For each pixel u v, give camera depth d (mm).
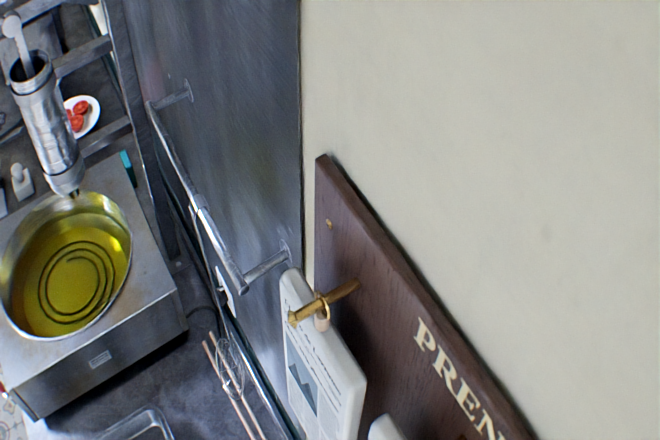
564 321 300
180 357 1412
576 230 268
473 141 322
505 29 264
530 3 242
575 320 291
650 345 241
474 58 294
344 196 474
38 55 1016
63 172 1125
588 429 307
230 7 581
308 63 483
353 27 394
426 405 470
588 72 226
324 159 497
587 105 234
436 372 430
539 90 259
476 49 290
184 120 1017
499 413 367
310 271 690
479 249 355
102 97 1975
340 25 410
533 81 260
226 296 1276
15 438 2102
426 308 414
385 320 485
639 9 189
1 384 1194
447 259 395
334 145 497
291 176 600
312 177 571
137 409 1324
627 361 260
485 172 322
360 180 476
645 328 241
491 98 294
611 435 288
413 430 519
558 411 331
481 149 317
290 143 567
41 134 1039
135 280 1303
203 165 1002
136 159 1800
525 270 318
